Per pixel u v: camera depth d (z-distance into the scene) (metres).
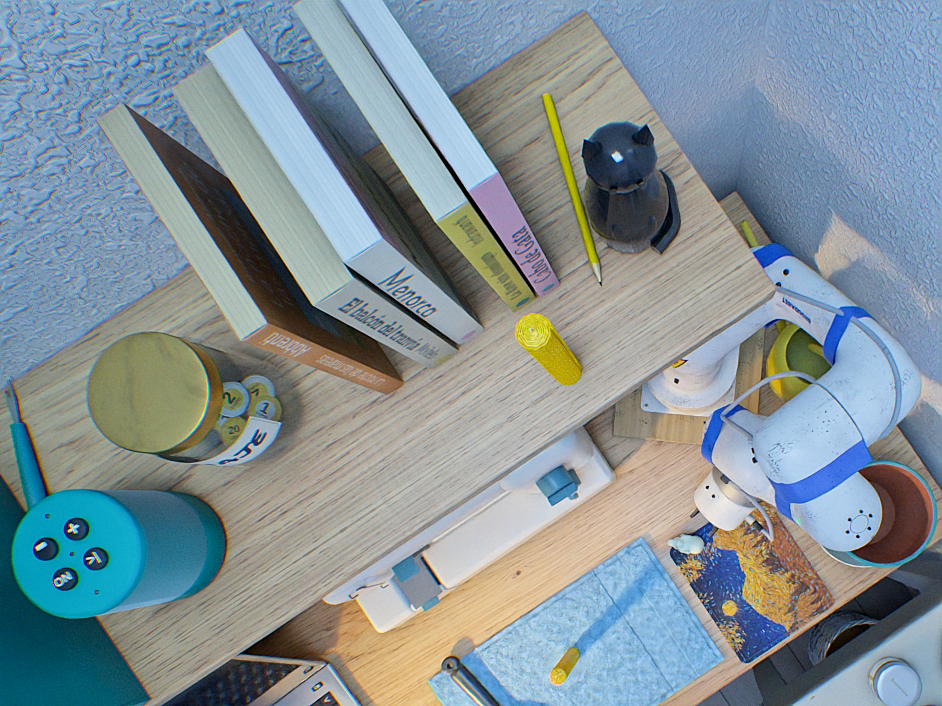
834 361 0.764
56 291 0.521
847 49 0.672
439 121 0.381
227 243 0.402
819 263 1.057
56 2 0.357
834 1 0.645
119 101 0.422
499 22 0.545
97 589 0.474
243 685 0.979
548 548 1.099
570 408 0.574
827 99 0.758
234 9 0.414
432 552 1.023
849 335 0.733
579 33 0.584
